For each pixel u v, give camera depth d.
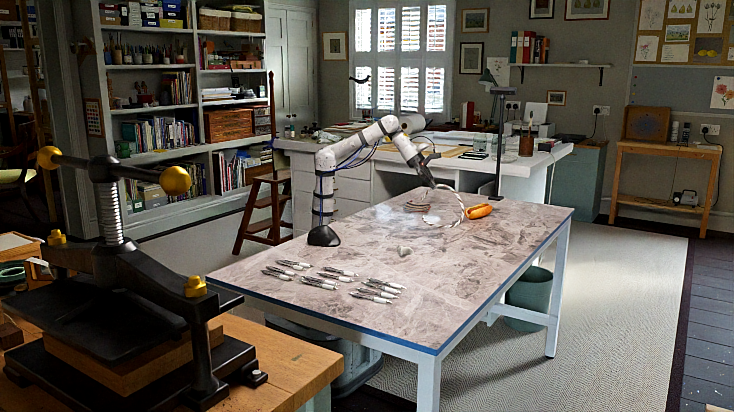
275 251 1.847
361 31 6.054
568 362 2.550
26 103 5.943
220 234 4.443
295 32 6.126
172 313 0.820
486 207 2.262
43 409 0.826
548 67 5.104
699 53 4.386
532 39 4.954
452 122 5.432
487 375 2.447
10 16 5.721
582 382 2.387
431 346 1.232
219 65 4.944
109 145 4.114
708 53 4.350
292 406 0.882
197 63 4.711
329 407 1.006
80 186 4.198
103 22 3.943
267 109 5.479
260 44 5.354
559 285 2.471
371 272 1.666
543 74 5.145
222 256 3.941
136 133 4.319
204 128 4.917
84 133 4.176
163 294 0.770
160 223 4.493
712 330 2.853
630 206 4.958
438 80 5.717
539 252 1.979
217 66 4.926
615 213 5.007
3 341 0.989
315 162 2.173
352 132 3.680
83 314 0.813
